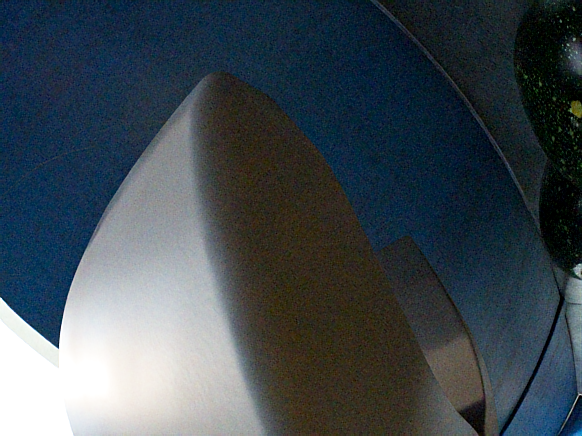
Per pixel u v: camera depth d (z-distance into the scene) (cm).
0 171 11.3
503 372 27.2
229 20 15.9
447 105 22.1
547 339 34.1
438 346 7.3
